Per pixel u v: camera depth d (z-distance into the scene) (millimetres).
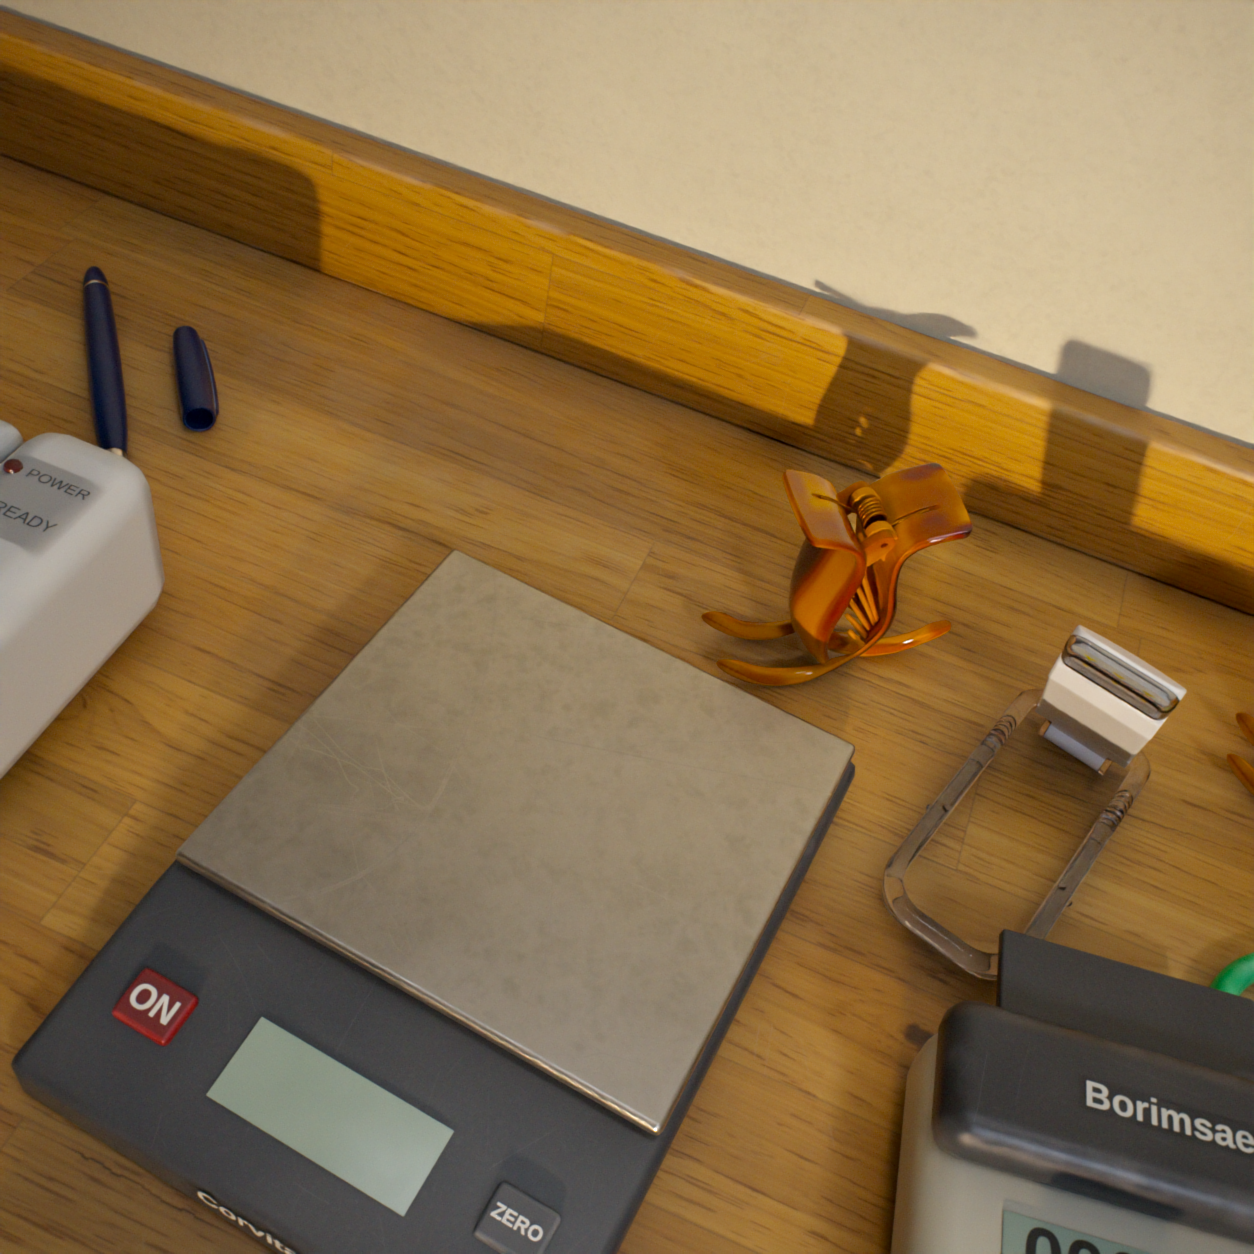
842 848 422
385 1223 312
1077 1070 331
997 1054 330
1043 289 484
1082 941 413
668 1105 326
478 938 348
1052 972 371
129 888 377
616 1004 342
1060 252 473
